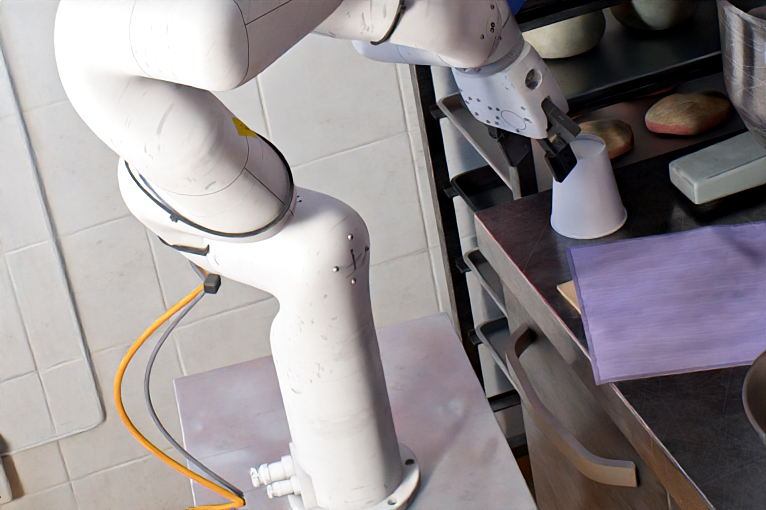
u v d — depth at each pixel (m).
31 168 2.294
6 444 2.448
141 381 2.470
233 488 1.580
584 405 1.712
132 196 1.428
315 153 2.411
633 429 1.513
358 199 2.456
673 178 1.792
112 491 2.523
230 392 1.751
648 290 1.652
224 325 2.472
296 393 1.498
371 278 2.509
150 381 2.473
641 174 1.859
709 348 1.559
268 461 1.638
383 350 1.766
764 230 1.714
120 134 1.293
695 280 1.652
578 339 1.612
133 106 1.295
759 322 1.580
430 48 1.457
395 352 1.759
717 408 1.483
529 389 1.736
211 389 1.762
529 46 1.642
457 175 2.356
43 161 2.308
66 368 2.430
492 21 1.507
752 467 1.408
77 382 2.442
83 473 2.499
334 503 1.537
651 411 1.497
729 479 1.400
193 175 1.313
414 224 2.495
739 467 1.411
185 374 2.485
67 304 2.394
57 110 2.288
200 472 1.642
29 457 2.466
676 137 2.128
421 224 2.498
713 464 1.420
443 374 1.710
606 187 1.753
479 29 1.491
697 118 2.114
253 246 1.453
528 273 1.727
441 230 2.394
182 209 1.380
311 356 1.469
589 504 1.795
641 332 1.593
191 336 2.465
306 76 2.365
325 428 1.501
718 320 1.591
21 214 2.327
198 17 1.208
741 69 1.581
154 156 1.297
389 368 1.736
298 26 1.273
